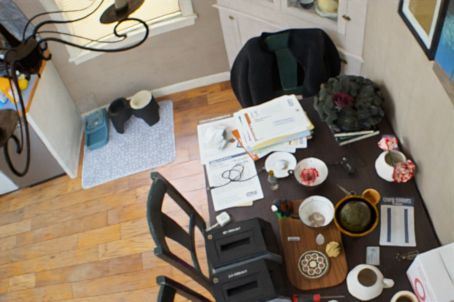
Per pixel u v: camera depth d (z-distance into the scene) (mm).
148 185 2605
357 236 1513
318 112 1765
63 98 2467
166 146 2760
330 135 1883
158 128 2847
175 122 2883
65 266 2260
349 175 1776
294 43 2011
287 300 1410
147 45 2536
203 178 2642
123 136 2810
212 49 2792
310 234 1618
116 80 2704
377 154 1836
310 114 1944
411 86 1582
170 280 1344
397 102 1790
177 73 2886
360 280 1533
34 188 2560
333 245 1548
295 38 1982
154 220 1446
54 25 1980
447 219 1528
